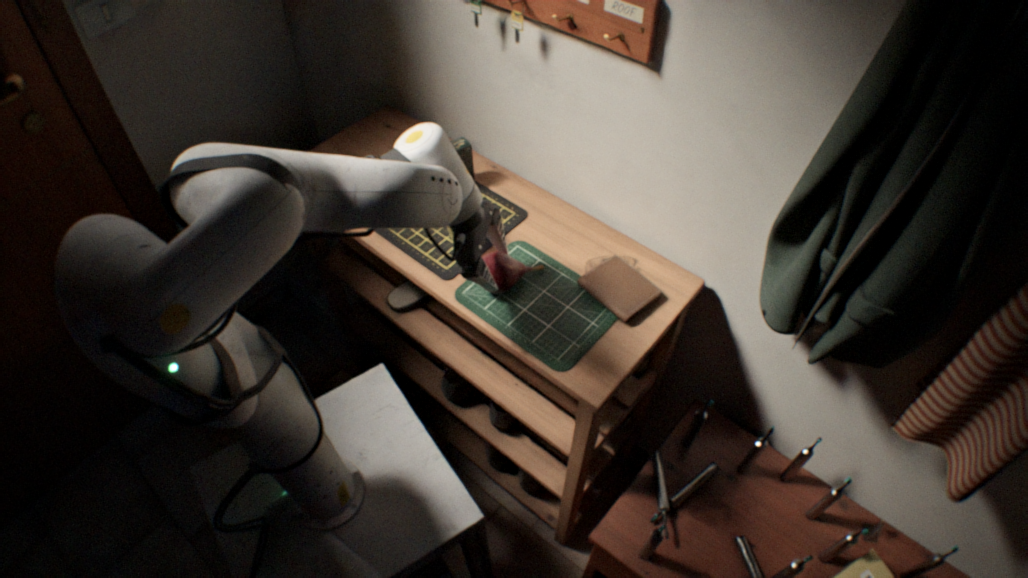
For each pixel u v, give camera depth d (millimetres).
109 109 1202
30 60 1008
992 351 632
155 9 1179
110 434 1635
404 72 1260
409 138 769
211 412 589
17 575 1363
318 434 739
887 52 523
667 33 790
